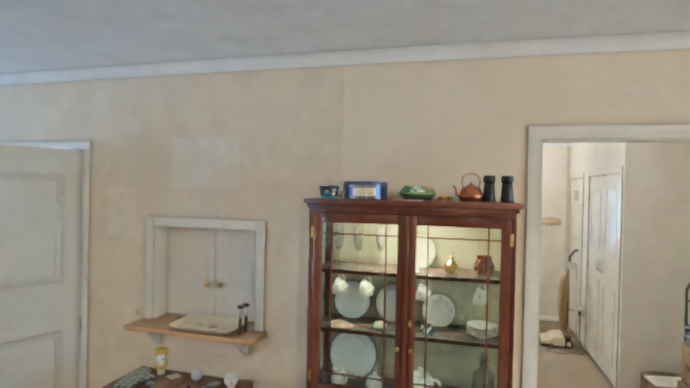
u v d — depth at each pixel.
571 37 2.081
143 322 2.665
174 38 2.229
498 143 2.224
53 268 2.747
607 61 2.097
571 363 4.773
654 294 3.962
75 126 2.897
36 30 2.137
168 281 2.865
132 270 2.781
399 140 2.351
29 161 2.628
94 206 2.856
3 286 2.527
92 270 2.860
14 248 2.573
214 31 2.120
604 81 2.100
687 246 3.896
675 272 3.920
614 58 2.089
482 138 2.243
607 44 2.079
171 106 2.709
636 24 1.908
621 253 4.064
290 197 2.509
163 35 2.187
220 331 2.457
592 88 2.114
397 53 2.326
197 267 2.809
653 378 3.678
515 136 2.203
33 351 2.662
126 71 2.768
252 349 2.568
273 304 2.535
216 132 2.629
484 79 2.241
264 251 2.536
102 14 1.927
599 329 4.677
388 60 2.359
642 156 3.989
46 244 2.712
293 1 1.764
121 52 2.476
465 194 2.044
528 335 2.170
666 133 2.022
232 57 2.534
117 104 2.811
